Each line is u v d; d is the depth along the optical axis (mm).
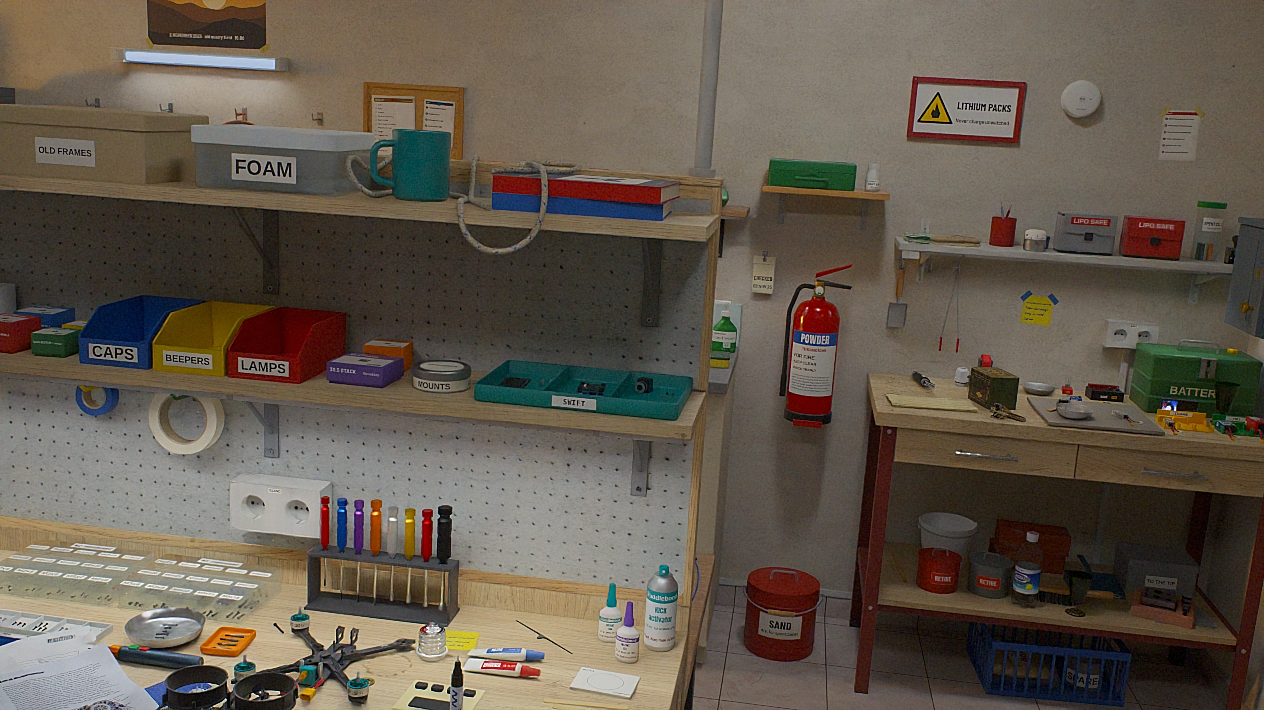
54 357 1683
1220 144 3484
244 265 1785
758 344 3813
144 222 1797
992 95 3546
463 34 3763
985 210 3622
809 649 3641
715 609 3956
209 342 1786
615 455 1754
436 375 1601
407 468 1810
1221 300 3569
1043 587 3411
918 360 3744
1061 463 3214
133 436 1871
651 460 1747
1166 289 3587
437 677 1602
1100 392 3533
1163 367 3384
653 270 1684
